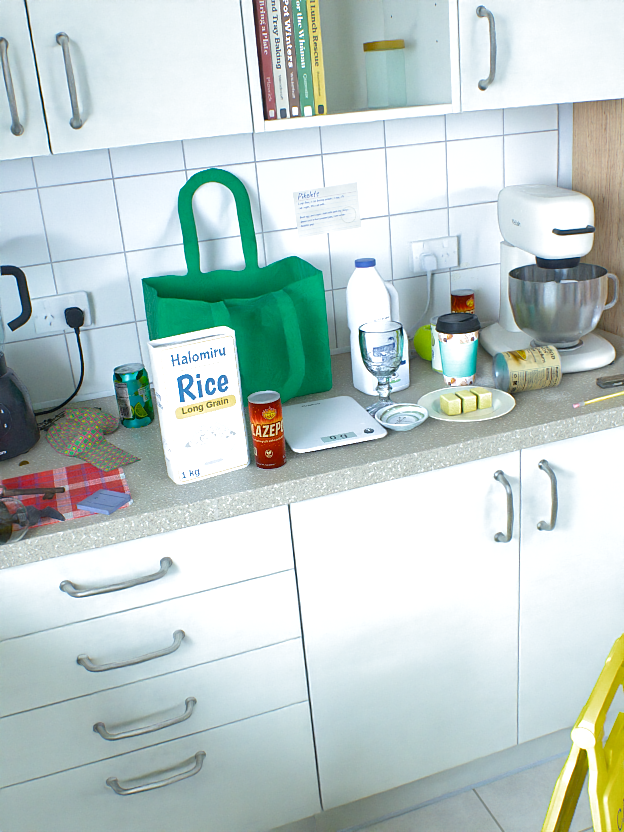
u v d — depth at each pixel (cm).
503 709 170.9
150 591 135.9
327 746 158.6
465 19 149.3
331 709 156.0
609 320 198.5
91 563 131.0
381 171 186.1
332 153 181.2
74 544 124.8
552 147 197.9
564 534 161.1
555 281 171.2
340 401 160.3
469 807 180.0
